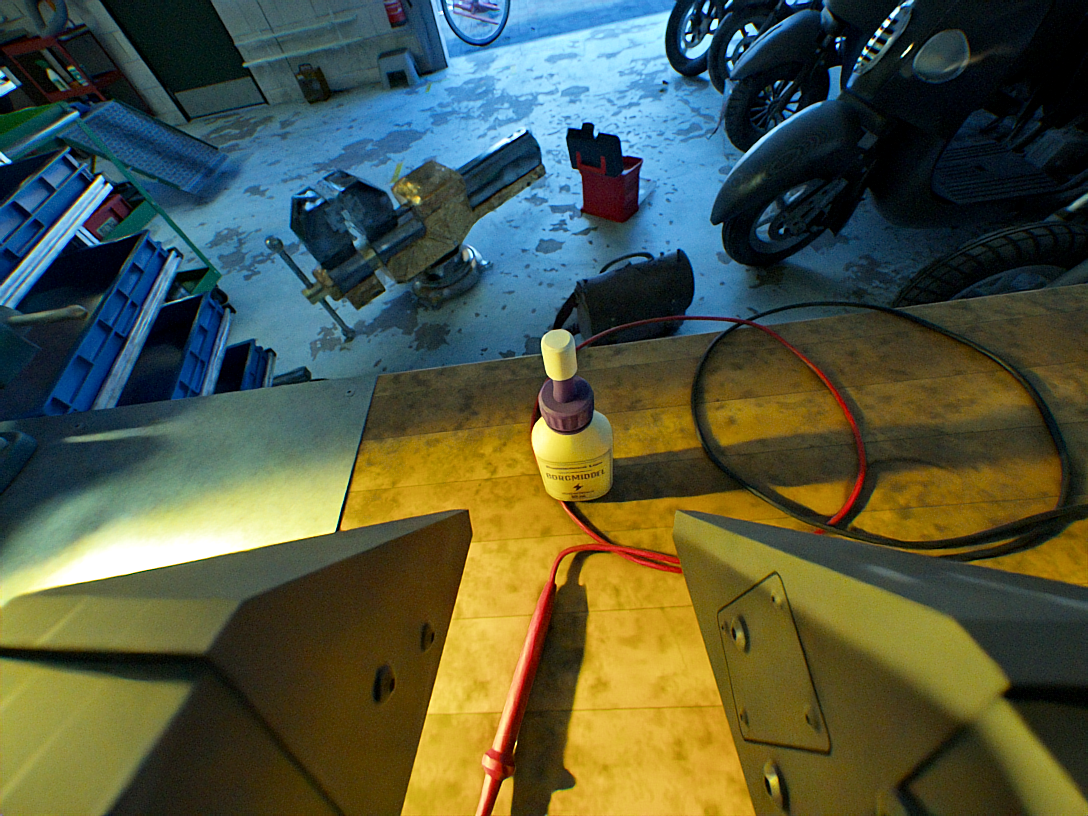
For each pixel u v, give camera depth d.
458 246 1.799
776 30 1.742
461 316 1.758
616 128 2.606
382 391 0.336
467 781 0.184
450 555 0.107
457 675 0.209
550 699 0.197
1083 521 0.205
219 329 1.127
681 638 0.203
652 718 0.187
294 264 1.485
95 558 0.283
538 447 0.208
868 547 0.064
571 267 1.837
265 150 3.431
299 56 3.945
